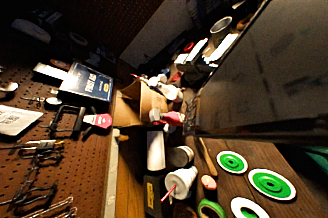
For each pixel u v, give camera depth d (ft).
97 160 1.460
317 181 2.309
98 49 2.442
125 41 2.661
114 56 2.894
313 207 0.773
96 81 1.761
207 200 1.182
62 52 1.661
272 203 0.903
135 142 2.148
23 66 1.299
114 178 1.456
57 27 1.948
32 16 1.551
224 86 0.175
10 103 1.079
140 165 1.985
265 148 1.033
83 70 1.659
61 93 1.350
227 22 1.585
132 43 2.793
